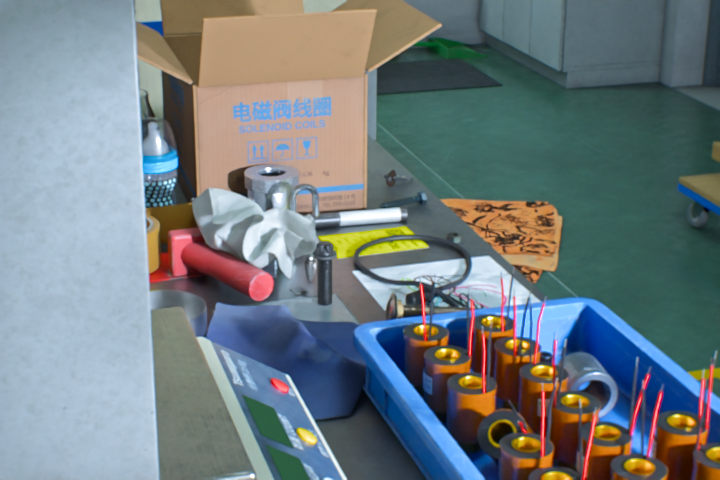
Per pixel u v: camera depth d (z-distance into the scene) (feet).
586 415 3.473
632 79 17.977
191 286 4.914
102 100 2.435
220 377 3.549
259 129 5.460
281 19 5.142
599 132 15.829
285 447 3.313
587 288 11.391
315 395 4.019
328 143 5.550
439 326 3.990
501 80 18.244
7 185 2.444
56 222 2.490
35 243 2.493
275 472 3.120
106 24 2.391
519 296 4.793
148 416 2.671
